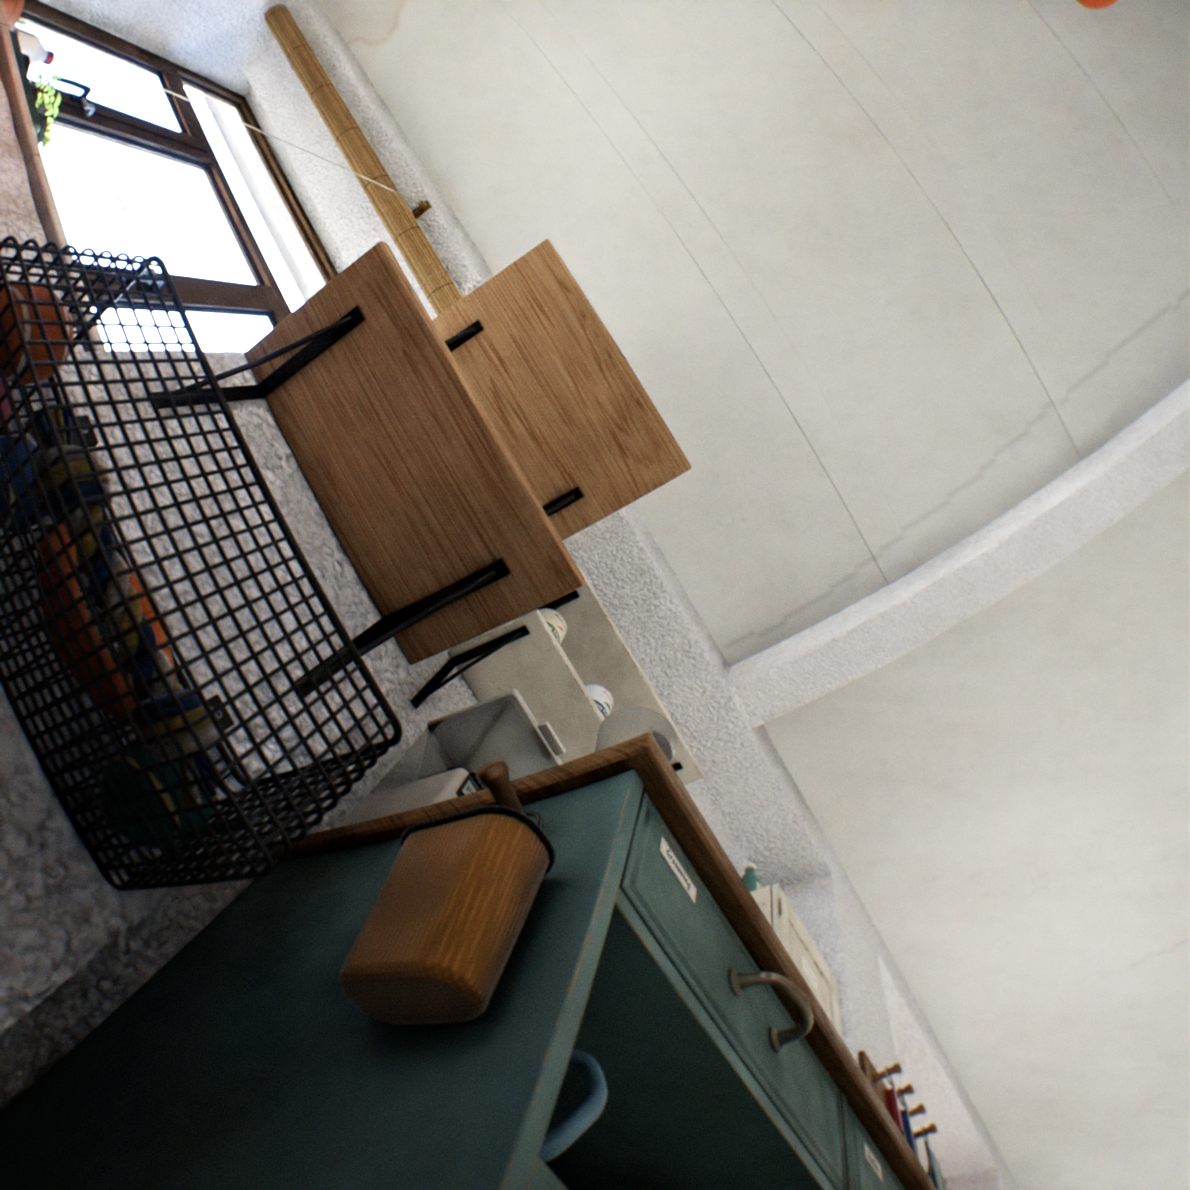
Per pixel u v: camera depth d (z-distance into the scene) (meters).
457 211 2.192
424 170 2.191
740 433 1.863
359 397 0.714
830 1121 0.326
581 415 1.005
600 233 2.018
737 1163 0.287
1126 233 1.412
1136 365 1.406
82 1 1.650
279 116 2.262
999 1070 1.357
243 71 2.333
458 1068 0.224
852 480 1.732
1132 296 1.409
